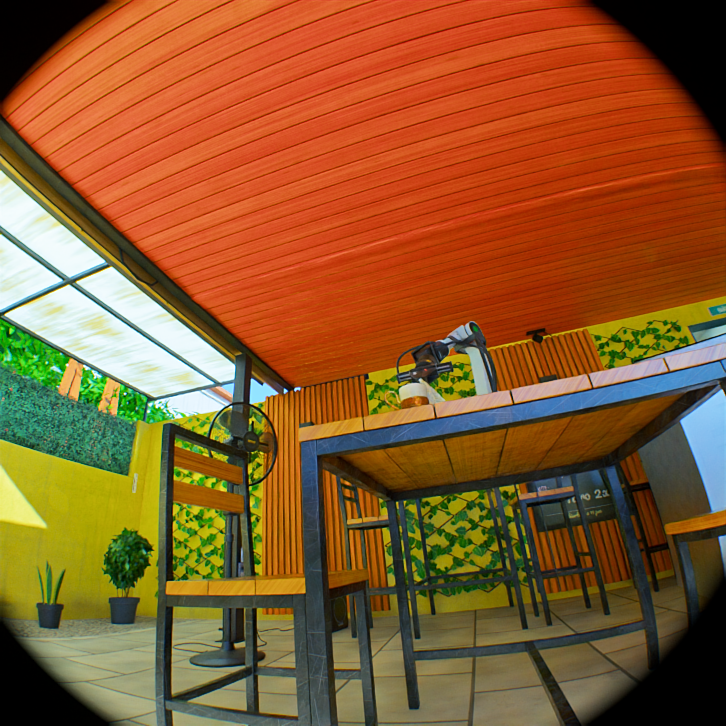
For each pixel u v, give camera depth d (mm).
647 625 943
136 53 1315
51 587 2522
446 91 1587
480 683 1190
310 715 627
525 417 620
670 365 574
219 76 1454
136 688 1266
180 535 3860
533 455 1022
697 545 1468
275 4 1236
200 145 1721
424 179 2003
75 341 3523
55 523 3112
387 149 1833
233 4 1216
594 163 1939
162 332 3546
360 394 3943
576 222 2333
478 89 1581
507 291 2949
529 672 1210
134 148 1684
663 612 1522
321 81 1518
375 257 2507
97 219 1982
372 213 2184
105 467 3834
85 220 2017
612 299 3144
